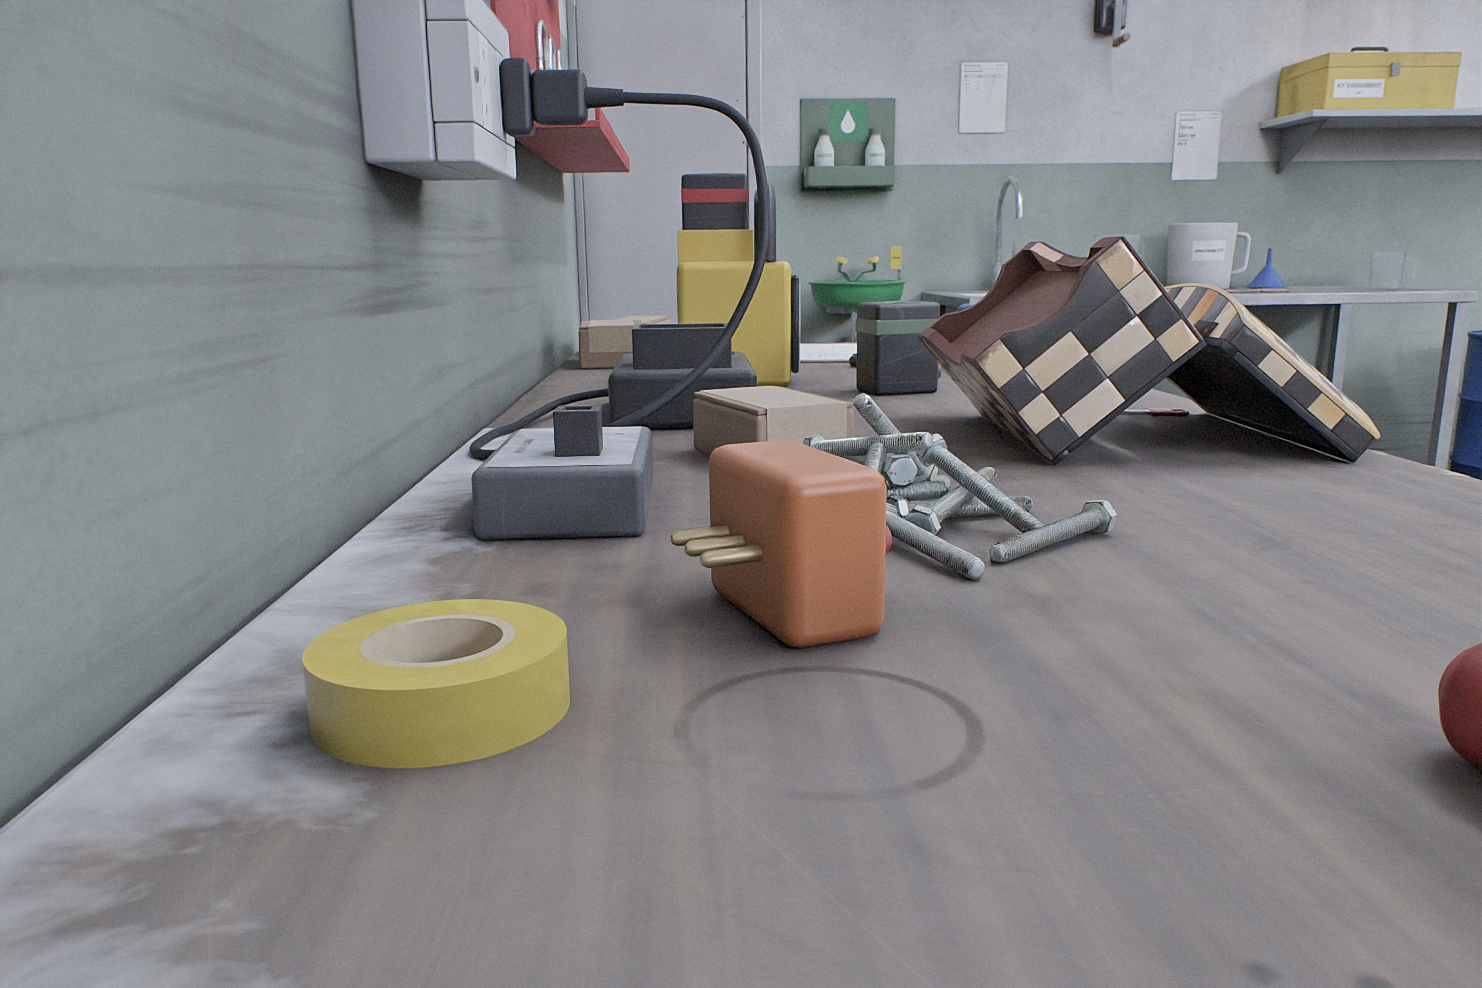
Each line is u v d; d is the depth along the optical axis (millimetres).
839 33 3256
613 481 426
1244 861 197
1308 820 211
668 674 290
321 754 245
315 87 442
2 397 236
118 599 282
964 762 237
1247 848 201
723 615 337
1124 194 3403
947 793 224
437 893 190
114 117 286
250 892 191
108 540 278
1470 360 3259
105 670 275
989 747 244
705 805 220
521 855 202
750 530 318
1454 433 3631
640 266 1484
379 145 502
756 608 320
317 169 442
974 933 177
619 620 334
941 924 180
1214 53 3320
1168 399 824
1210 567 382
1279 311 3510
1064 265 652
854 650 306
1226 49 3319
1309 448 611
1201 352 684
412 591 366
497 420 760
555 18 1236
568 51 1418
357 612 345
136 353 294
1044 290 657
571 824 213
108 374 280
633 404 700
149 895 191
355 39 492
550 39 941
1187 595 351
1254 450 607
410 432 579
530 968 170
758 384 928
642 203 1465
